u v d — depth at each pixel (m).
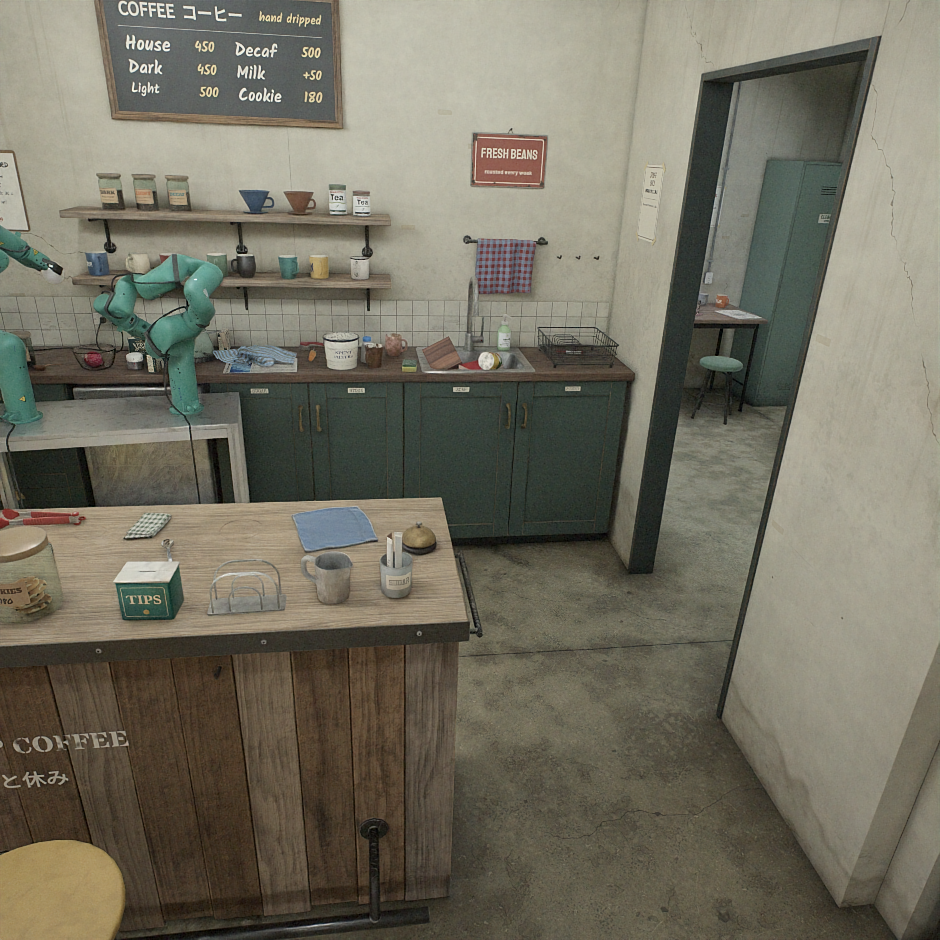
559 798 2.147
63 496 3.044
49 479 3.006
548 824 2.062
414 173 3.121
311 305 3.285
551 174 3.200
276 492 3.179
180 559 1.584
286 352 3.152
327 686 1.500
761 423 5.289
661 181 2.866
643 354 3.097
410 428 3.132
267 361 3.022
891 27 1.609
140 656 1.348
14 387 2.501
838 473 1.825
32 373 2.833
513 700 2.523
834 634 1.855
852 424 1.768
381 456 3.177
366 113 3.001
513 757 2.286
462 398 3.116
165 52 2.810
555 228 3.300
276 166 3.036
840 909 1.859
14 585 1.316
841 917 1.839
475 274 3.290
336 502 1.864
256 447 3.080
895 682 1.642
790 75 5.134
